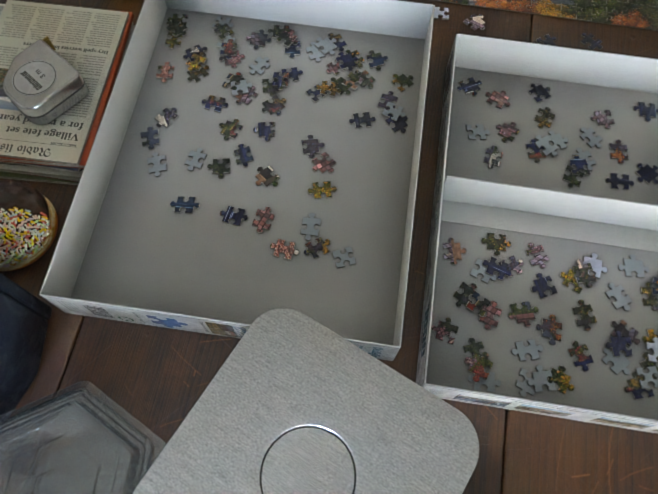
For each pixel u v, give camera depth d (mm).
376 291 540
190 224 564
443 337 523
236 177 585
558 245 560
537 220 569
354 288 540
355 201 576
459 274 547
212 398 346
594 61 604
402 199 577
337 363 355
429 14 623
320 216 569
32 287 540
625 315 533
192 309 531
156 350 518
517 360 516
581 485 479
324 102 622
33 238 513
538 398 503
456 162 595
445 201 576
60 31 610
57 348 518
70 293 534
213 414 342
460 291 541
